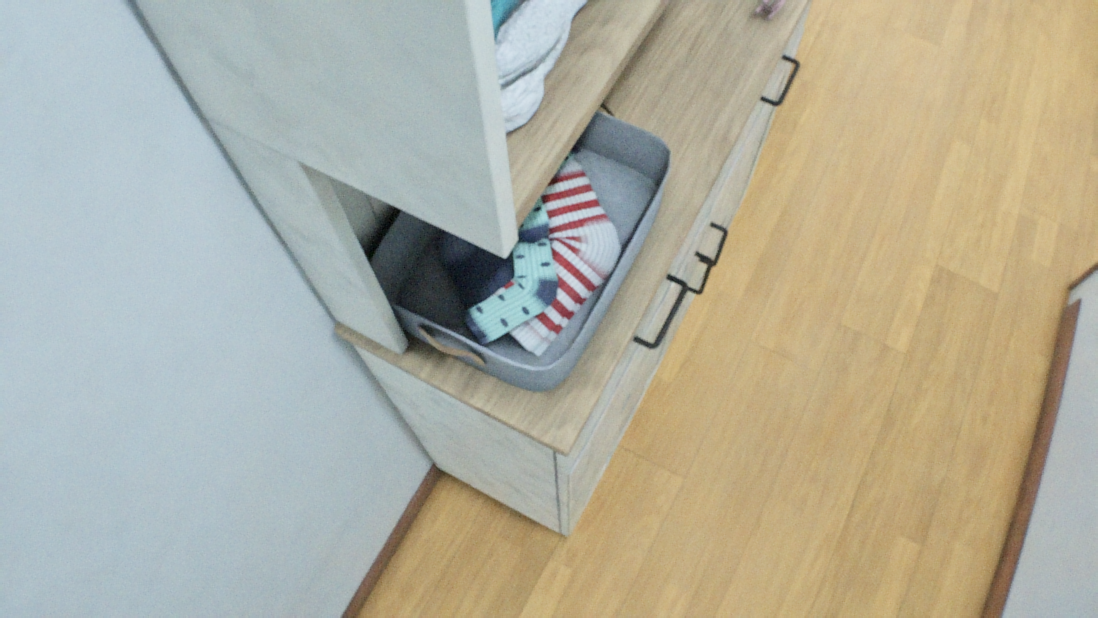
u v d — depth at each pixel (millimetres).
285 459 1003
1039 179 2095
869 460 1745
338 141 491
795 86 2232
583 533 1682
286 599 1214
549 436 877
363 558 1507
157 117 547
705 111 1080
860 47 2307
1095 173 2108
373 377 1163
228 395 809
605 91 572
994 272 1960
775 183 2080
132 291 603
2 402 511
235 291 742
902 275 1956
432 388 991
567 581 1637
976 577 1621
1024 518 1611
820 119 2178
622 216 999
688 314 1910
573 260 941
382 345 927
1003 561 1611
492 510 1704
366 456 1280
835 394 1817
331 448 1130
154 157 562
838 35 2328
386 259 907
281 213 685
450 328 932
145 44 503
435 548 1667
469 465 1406
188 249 648
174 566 841
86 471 634
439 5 321
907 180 2087
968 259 1977
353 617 1578
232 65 472
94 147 502
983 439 1762
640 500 1713
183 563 858
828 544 1664
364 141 472
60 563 642
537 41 507
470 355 838
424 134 427
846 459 1747
